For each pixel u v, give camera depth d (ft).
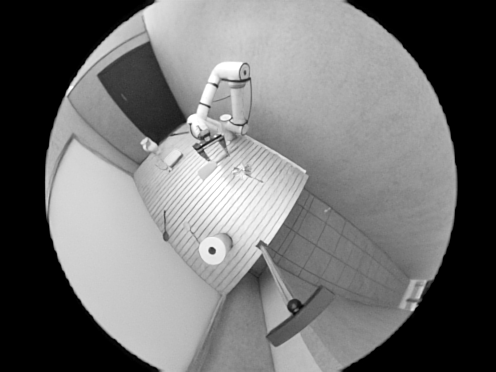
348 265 3.575
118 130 3.223
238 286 2.384
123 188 1.823
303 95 1.961
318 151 3.022
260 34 1.047
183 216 2.259
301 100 2.101
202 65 2.402
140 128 4.498
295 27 0.649
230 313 1.263
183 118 6.961
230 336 0.713
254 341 0.715
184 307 0.835
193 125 1.448
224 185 2.576
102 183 1.120
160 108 4.925
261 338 0.816
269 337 0.204
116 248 0.726
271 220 2.273
